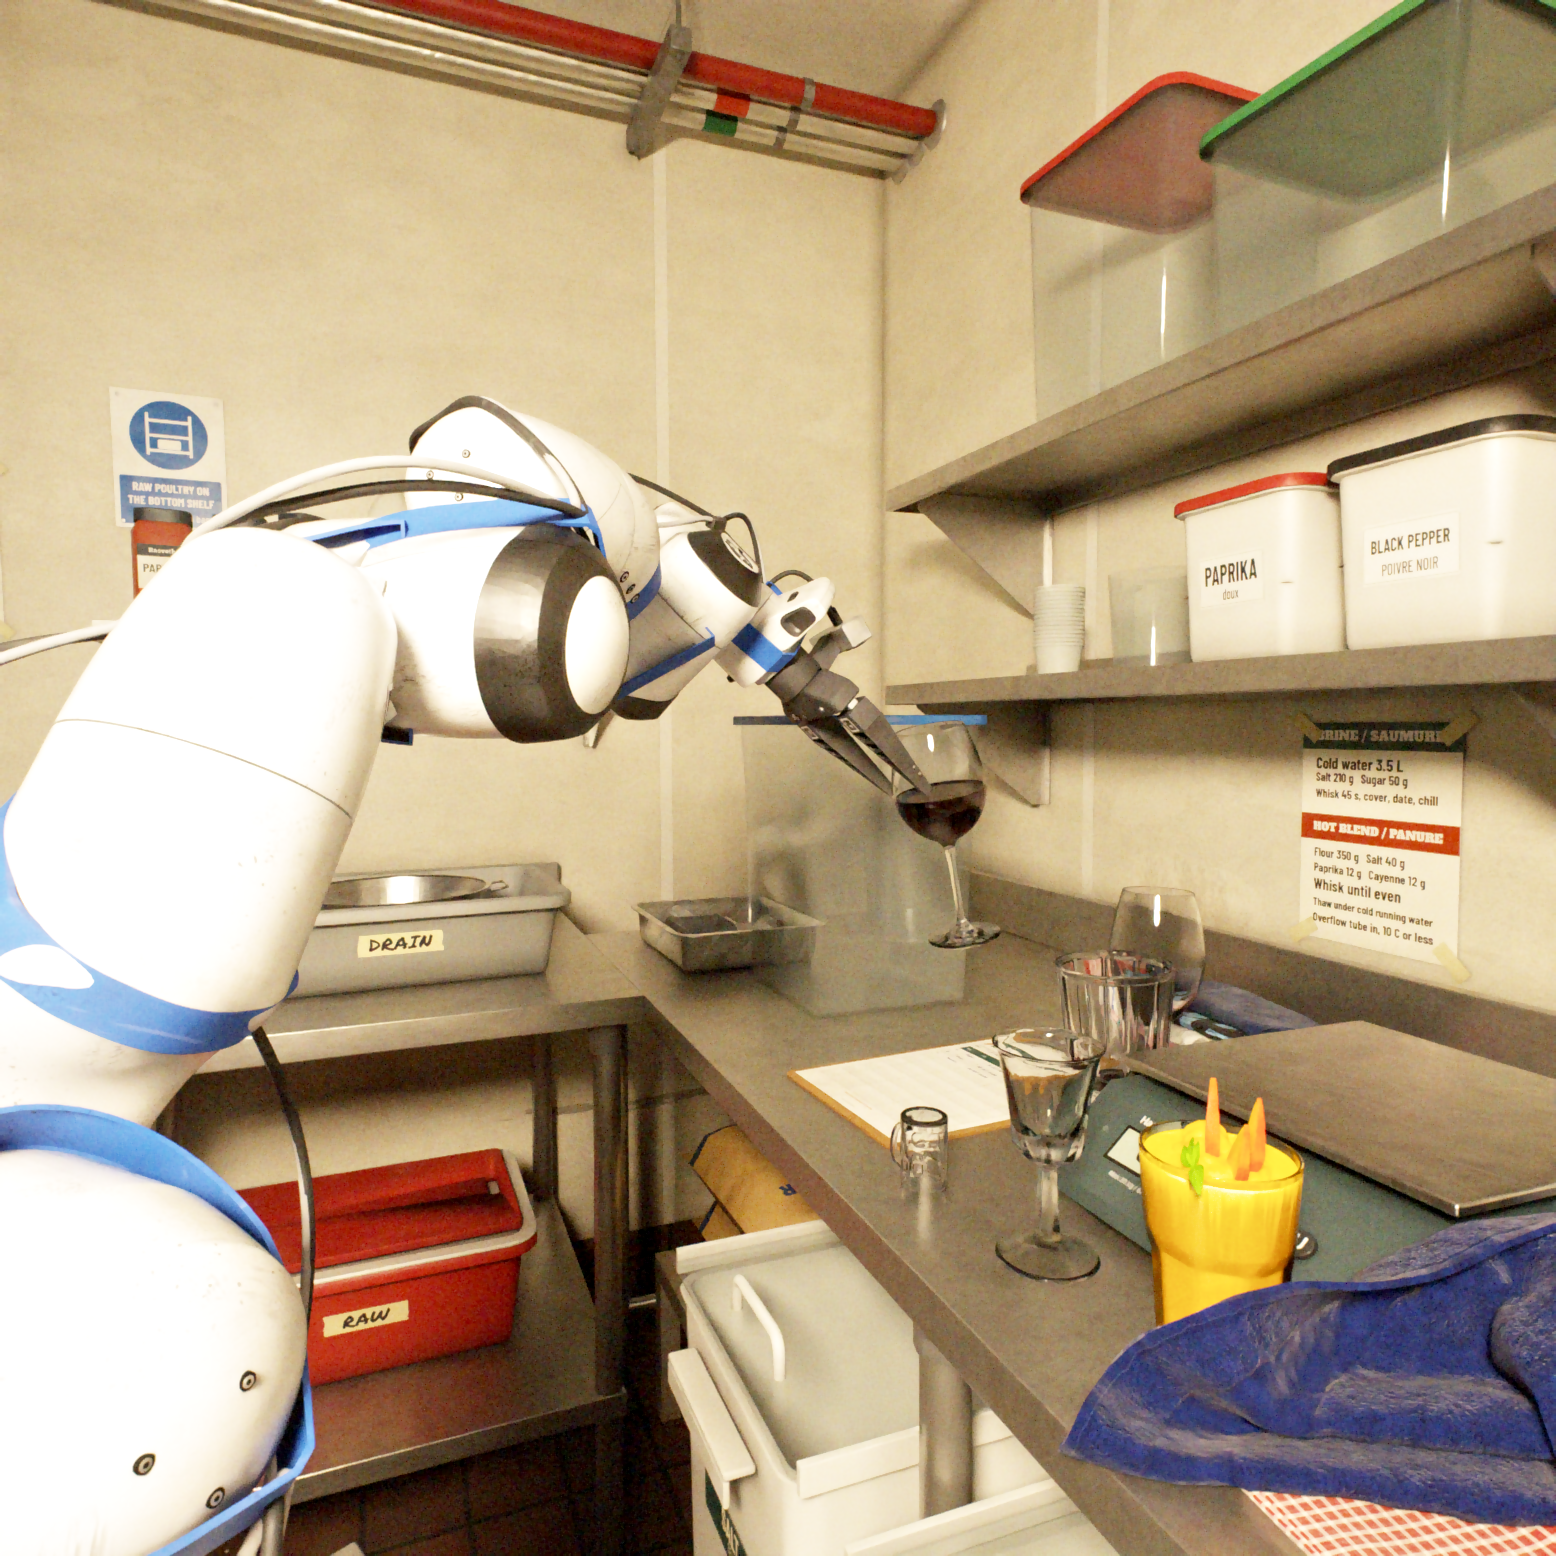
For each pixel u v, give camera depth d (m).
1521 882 1.110
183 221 1.912
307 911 0.398
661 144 2.224
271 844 0.376
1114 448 1.517
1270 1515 0.515
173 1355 0.281
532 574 0.466
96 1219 0.304
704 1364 1.047
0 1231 0.298
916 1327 0.793
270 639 0.386
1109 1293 0.713
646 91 2.003
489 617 0.461
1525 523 0.900
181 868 0.354
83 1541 0.263
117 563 1.899
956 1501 0.787
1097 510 1.730
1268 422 1.394
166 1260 0.293
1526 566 0.907
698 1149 1.890
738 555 0.878
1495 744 1.132
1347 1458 0.527
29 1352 0.267
